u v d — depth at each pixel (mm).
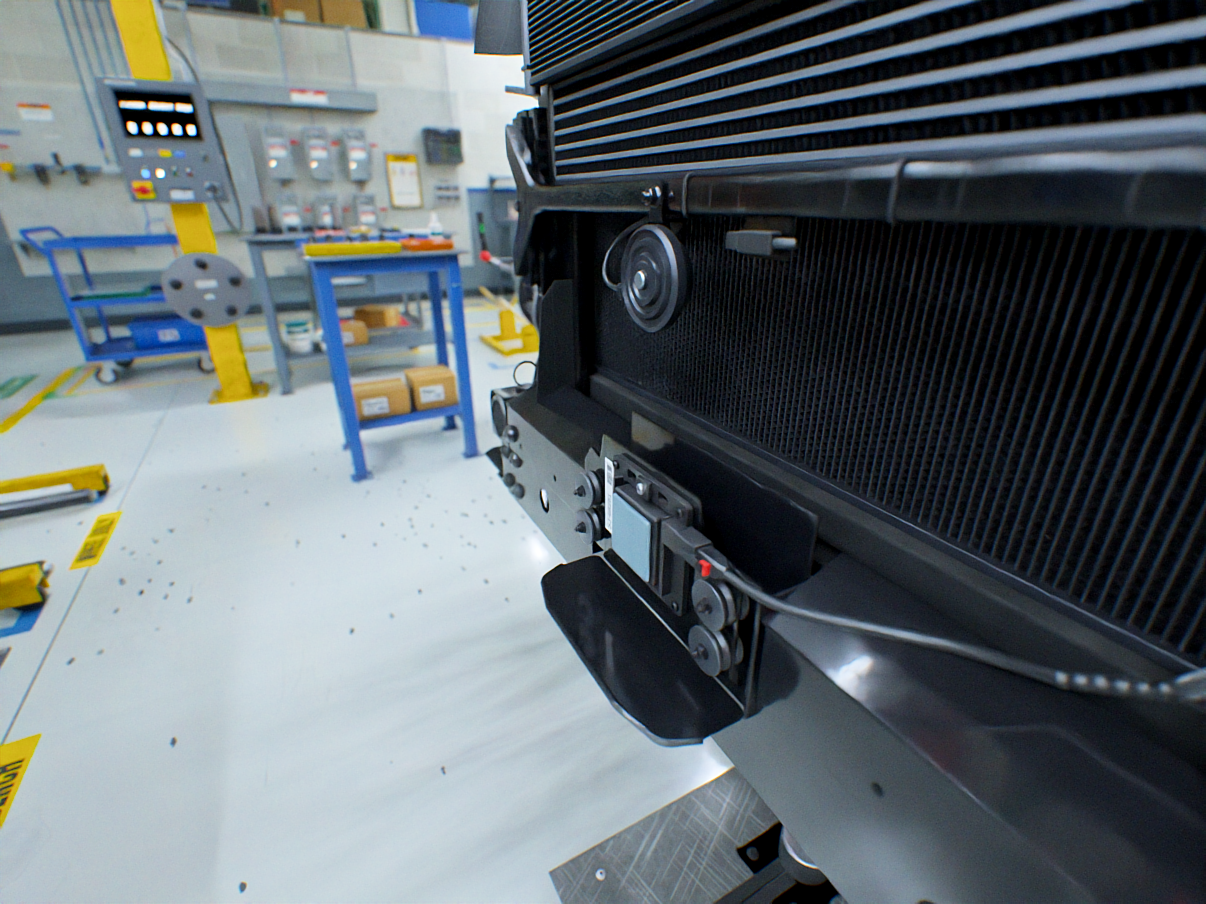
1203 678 258
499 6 778
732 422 654
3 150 4664
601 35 571
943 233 405
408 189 6153
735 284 603
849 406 514
